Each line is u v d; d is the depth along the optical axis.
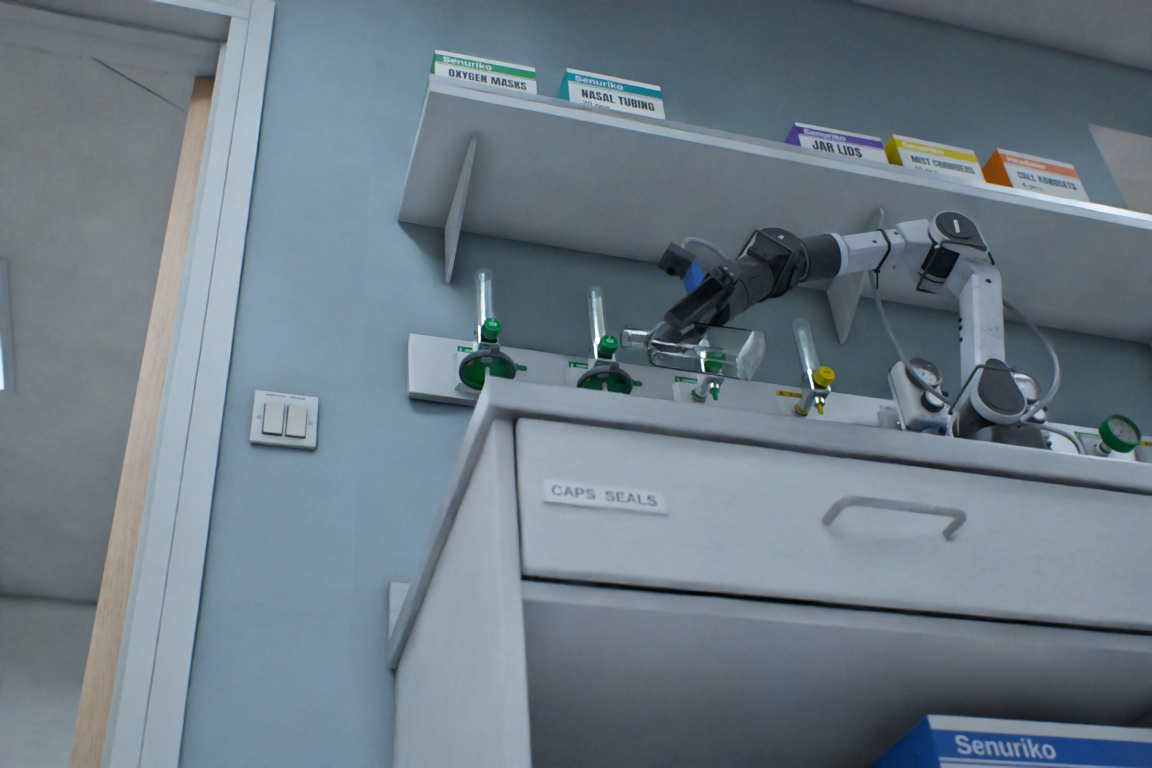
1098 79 2.994
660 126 1.924
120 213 3.364
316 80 2.164
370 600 1.577
